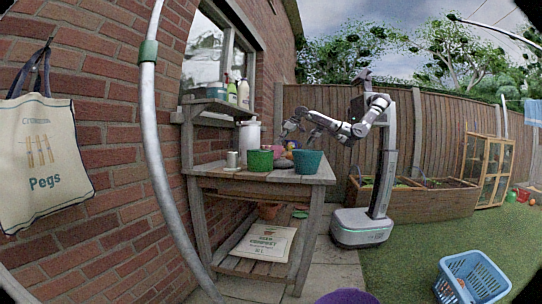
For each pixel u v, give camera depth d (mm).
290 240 977
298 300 653
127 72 426
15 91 93
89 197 256
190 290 675
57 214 239
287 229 1104
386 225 1085
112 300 262
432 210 1335
